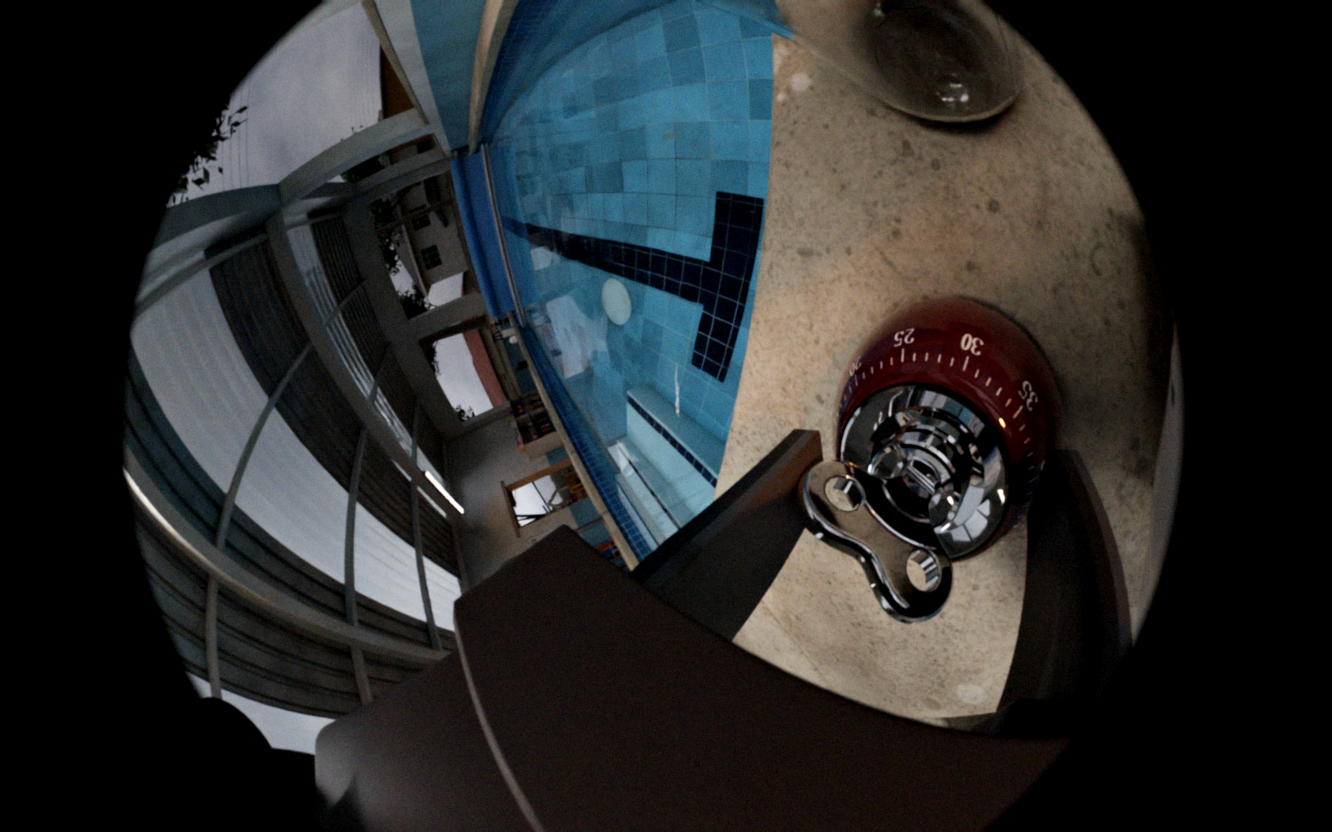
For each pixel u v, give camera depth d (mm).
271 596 512
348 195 2029
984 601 64
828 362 122
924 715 87
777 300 133
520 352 6082
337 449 2101
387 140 1131
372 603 1678
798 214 100
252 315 886
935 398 51
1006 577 55
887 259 77
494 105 991
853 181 72
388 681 1247
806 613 205
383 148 1248
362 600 1564
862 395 71
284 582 785
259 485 854
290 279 1270
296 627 685
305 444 1575
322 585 1177
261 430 944
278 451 1176
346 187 1911
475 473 5668
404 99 1753
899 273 76
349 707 666
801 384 141
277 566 780
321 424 1892
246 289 746
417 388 5144
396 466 3434
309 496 1432
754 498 55
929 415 56
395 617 1896
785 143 84
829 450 139
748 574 56
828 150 72
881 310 89
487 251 3215
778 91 69
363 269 3228
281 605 555
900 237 69
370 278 3404
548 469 5819
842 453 83
